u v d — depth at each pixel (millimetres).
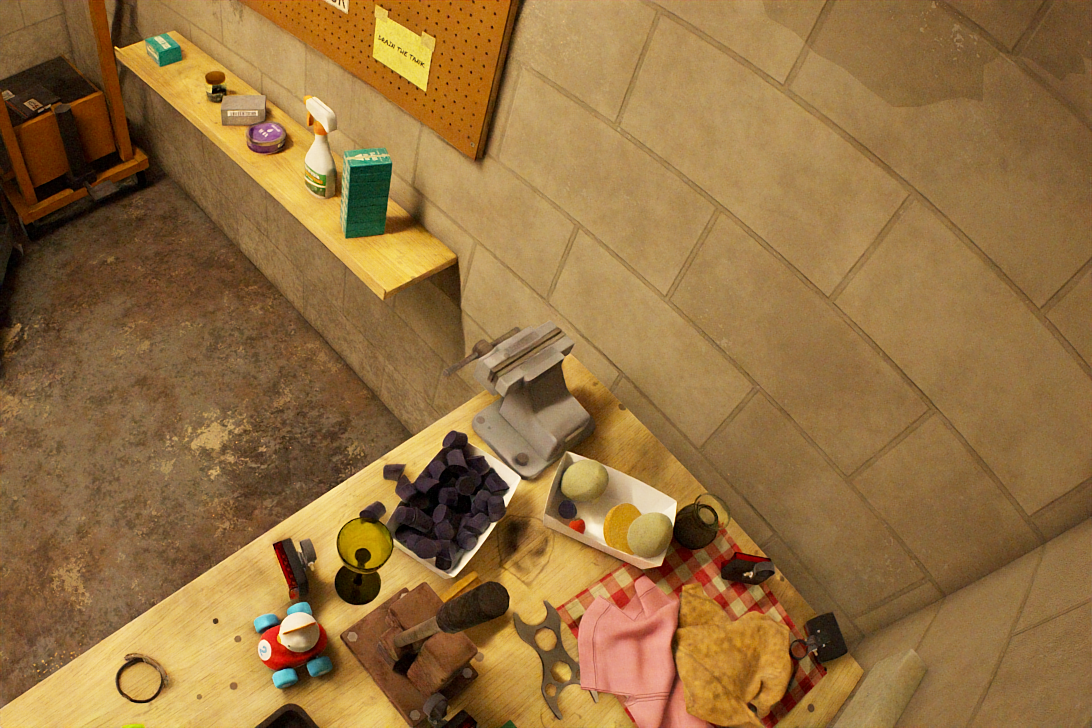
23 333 2155
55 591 1773
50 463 1945
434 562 929
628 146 925
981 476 710
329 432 2064
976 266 594
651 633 877
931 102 538
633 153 926
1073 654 457
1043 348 565
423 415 1957
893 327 731
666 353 1103
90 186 2226
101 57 1946
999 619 642
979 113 499
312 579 906
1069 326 525
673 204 923
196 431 2031
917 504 820
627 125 903
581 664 873
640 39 795
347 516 951
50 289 2250
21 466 1933
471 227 1334
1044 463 620
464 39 1017
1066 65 391
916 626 856
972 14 443
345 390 2137
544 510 924
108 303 2234
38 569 1796
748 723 823
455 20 1004
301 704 831
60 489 1910
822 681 887
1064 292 513
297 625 789
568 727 840
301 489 1972
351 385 2148
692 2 700
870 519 907
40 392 2054
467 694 852
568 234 1135
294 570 859
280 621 877
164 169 2559
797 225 774
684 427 1159
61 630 1727
